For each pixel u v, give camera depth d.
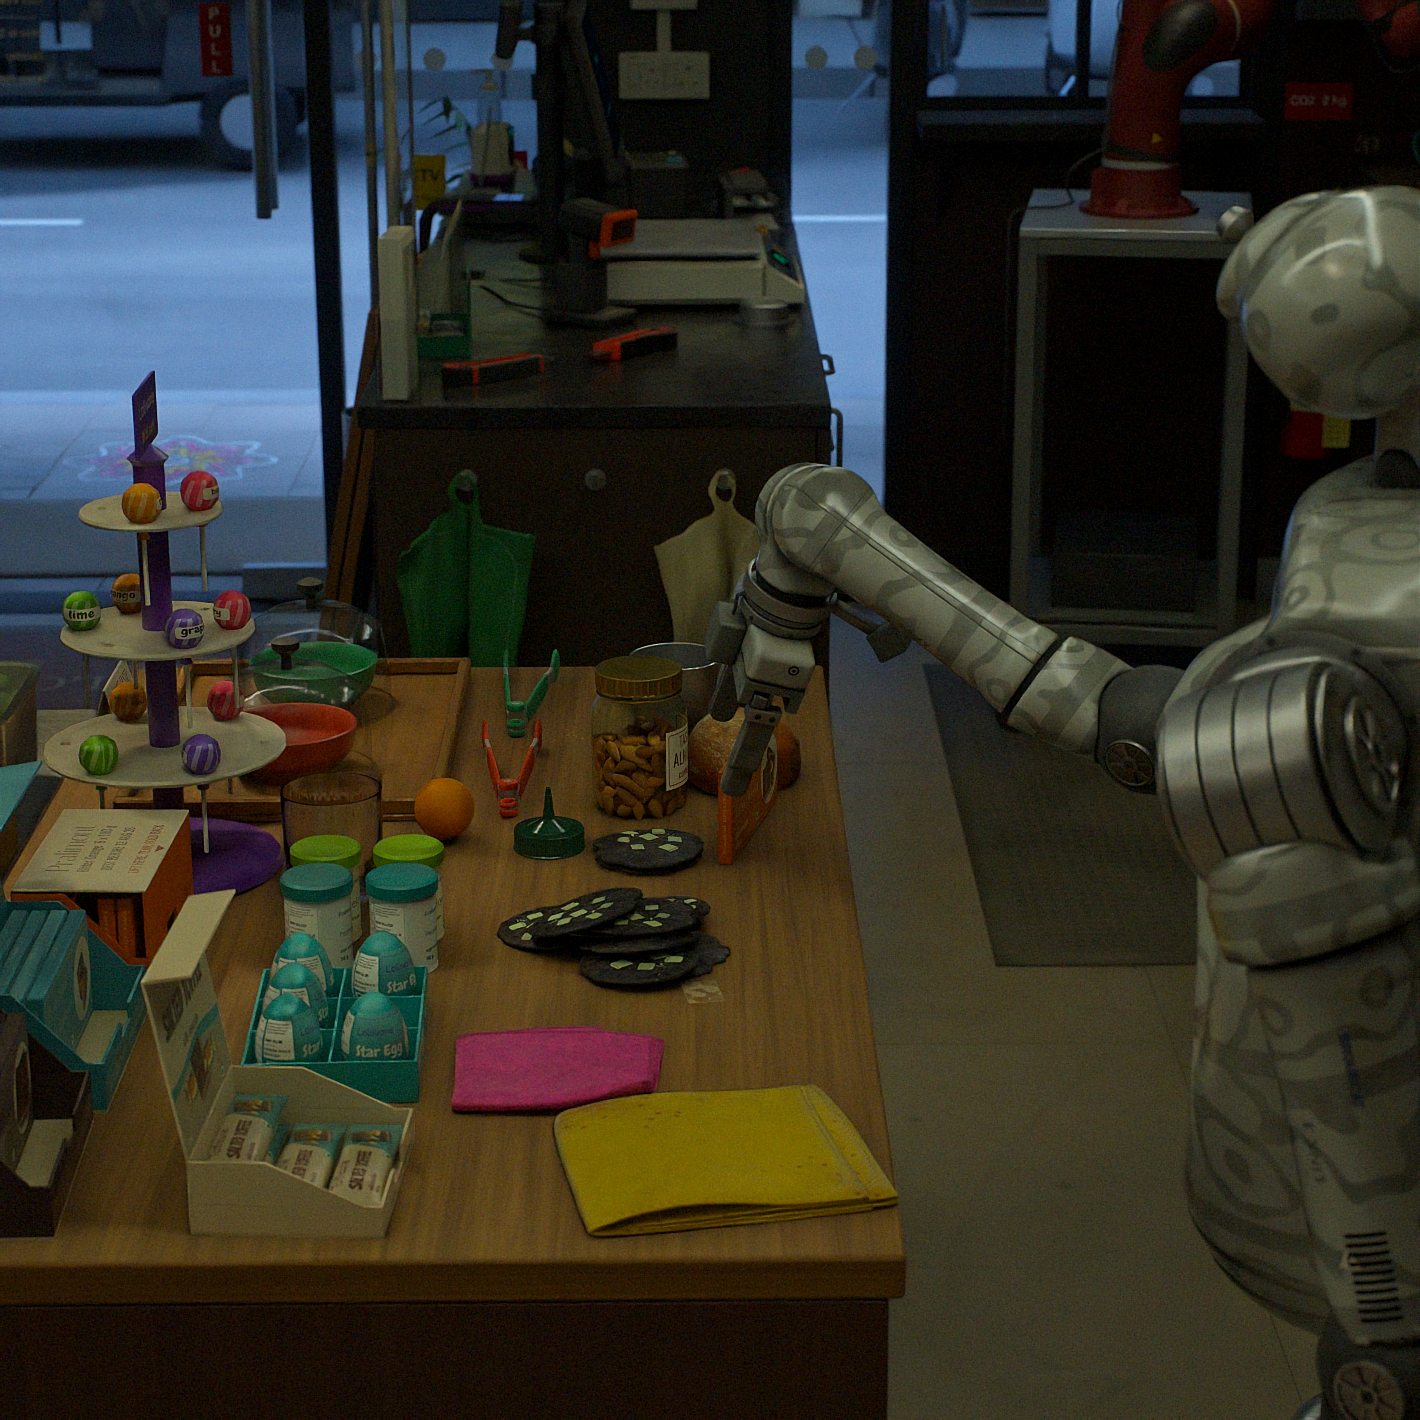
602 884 2.472
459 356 4.416
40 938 2.157
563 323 4.650
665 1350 1.904
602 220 4.563
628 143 6.150
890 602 2.260
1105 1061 4.319
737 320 4.647
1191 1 5.379
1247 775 1.542
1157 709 2.191
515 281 4.980
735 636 2.329
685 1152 1.979
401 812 2.608
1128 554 5.599
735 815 2.510
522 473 4.151
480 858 2.528
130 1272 1.885
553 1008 2.241
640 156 5.432
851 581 2.267
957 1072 4.286
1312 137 6.159
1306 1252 1.750
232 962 2.324
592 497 4.161
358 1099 2.033
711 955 2.322
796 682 2.308
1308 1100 1.580
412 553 4.100
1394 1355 1.586
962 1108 4.178
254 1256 1.888
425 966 2.238
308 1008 2.097
